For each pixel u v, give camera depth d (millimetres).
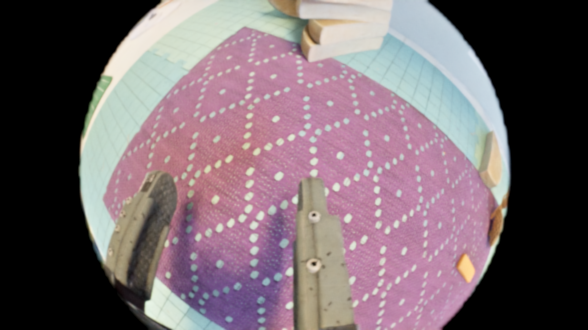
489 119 283
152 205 77
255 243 170
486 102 269
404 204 188
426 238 179
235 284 157
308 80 223
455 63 283
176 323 135
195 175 186
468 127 236
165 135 196
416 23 276
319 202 83
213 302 149
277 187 186
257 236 175
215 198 182
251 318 148
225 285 156
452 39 227
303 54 237
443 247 178
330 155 198
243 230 173
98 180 171
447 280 163
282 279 162
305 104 213
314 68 230
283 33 254
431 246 176
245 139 197
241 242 169
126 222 62
